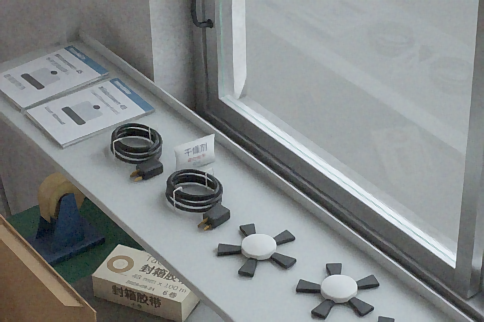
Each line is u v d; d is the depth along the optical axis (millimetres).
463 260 2319
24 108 2639
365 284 2172
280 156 2704
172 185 2358
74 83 2704
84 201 3099
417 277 2430
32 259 2365
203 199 2334
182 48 2805
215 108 2853
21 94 2675
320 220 2330
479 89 2115
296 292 2175
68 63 2771
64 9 2862
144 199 2392
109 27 2883
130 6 2766
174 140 2544
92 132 2556
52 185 2857
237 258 2250
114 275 2625
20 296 2485
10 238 2415
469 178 2221
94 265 2906
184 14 2763
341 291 2145
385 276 2202
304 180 2658
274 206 2367
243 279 2205
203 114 2890
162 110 2632
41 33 3200
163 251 2269
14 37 3352
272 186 2416
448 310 2108
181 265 2238
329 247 2268
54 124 2581
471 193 2232
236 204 2374
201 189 2413
